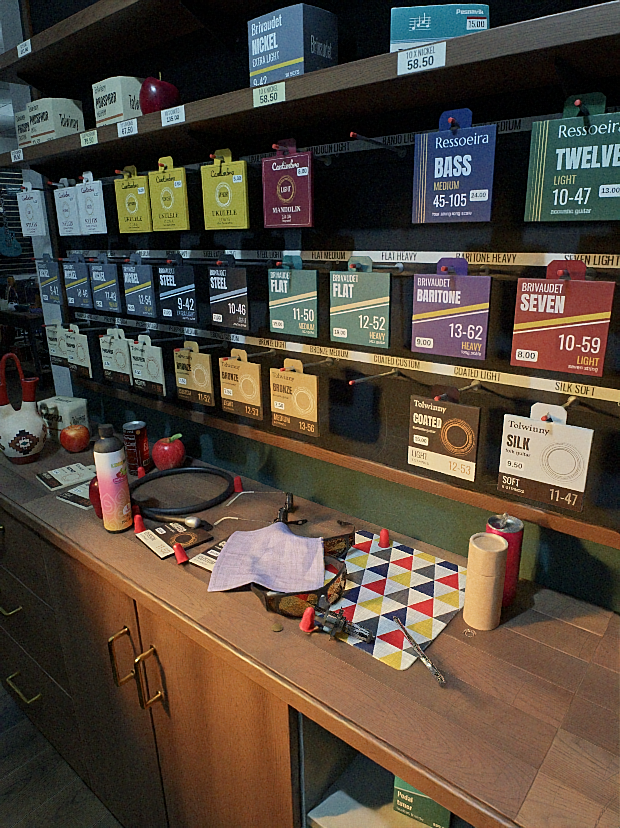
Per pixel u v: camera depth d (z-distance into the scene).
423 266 0.850
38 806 1.444
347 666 0.719
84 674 1.185
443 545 0.985
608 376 0.724
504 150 0.735
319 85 0.716
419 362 0.895
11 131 7.468
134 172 1.087
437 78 0.648
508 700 0.660
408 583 0.884
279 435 1.152
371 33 0.814
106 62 1.202
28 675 1.473
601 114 0.562
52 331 1.480
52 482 1.262
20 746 1.622
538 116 0.695
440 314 0.734
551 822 0.517
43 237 1.636
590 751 0.590
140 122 0.960
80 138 1.087
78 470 1.326
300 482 1.182
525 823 0.517
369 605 0.833
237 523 1.085
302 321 0.903
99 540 1.030
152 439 1.518
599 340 0.616
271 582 0.883
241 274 0.946
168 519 1.071
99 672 1.125
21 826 1.391
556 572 0.860
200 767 0.935
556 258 0.724
